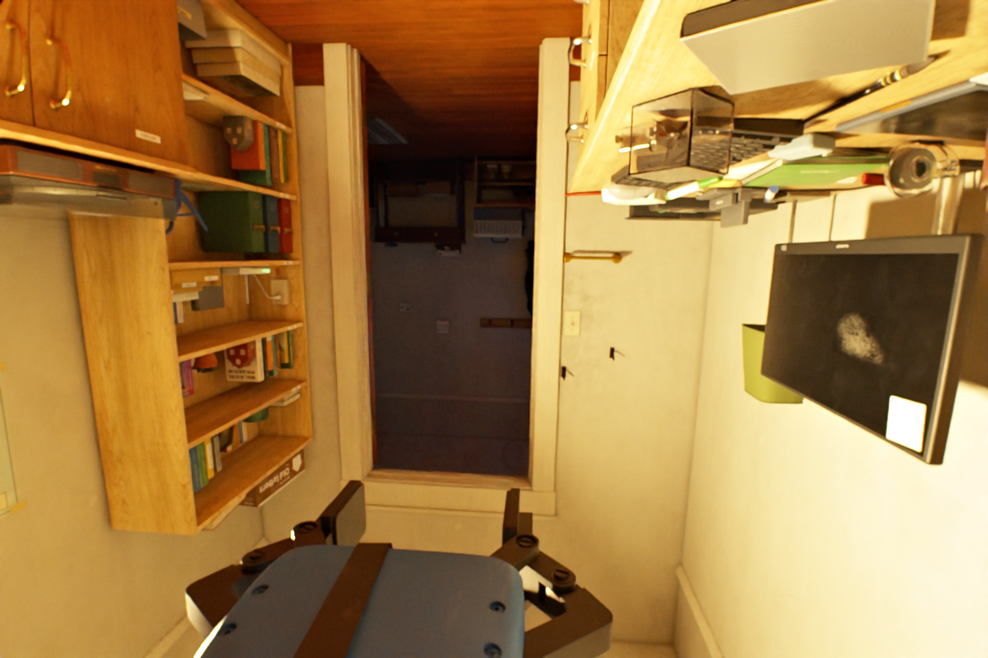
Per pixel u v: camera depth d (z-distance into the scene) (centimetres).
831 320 82.6
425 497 238.3
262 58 188.8
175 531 156.1
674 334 215.3
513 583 17.0
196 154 189.2
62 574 142.7
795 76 38.5
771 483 147.7
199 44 174.8
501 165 441.4
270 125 197.5
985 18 29.7
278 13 178.8
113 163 115.9
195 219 190.1
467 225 481.8
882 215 102.0
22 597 130.3
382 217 487.7
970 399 79.5
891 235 99.2
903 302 66.0
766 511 150.3
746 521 164.3
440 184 450.5
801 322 92.3
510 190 472.1
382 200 484.7
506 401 508.5
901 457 94.8
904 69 39.0
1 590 124.3
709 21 31.4
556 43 196.2
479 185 444.4
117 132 108.5
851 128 55.6
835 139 61.9
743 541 166.0
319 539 20.4
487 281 490.2
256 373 199.0
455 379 511.8
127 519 156.9
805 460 129.3
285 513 249.2
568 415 226.4
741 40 32.4
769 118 55.7
